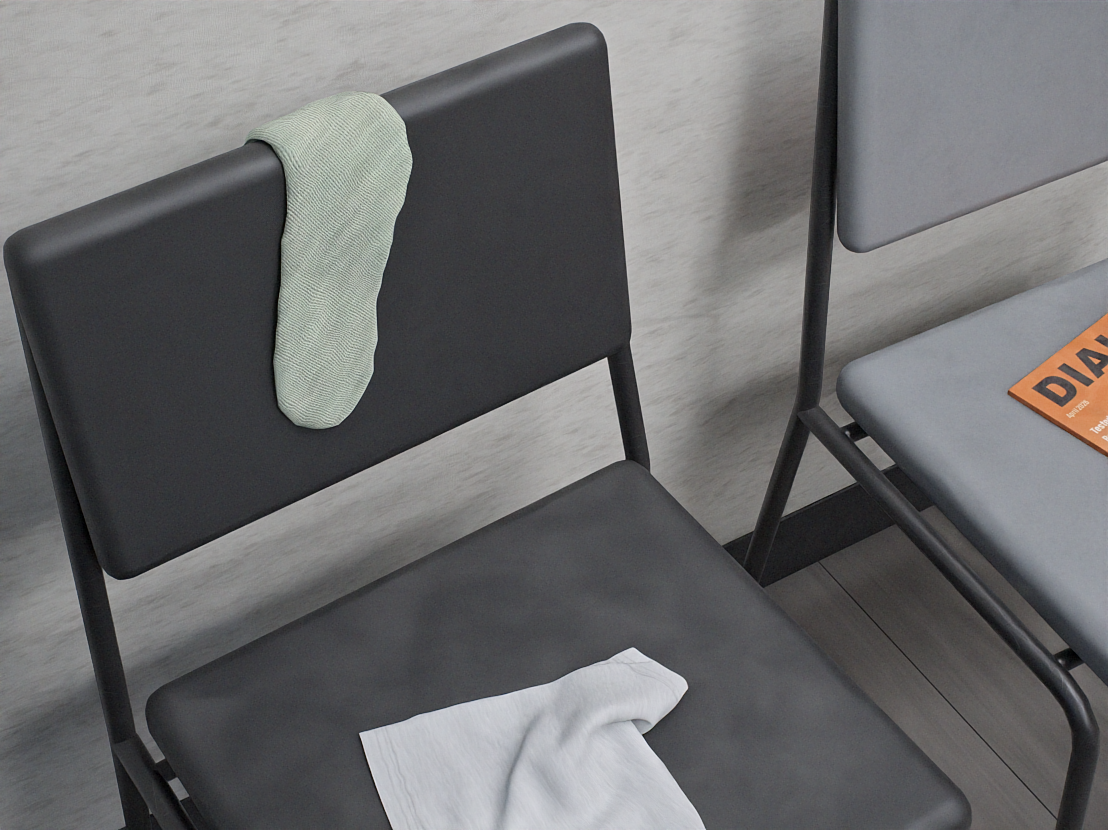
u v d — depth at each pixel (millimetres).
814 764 1246
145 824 1432
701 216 1550
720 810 1220
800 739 1260
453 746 1252
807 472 1881
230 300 1156
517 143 1226
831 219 1457
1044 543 1386
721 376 1703
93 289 1099
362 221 1164
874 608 1950
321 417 1228
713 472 1792
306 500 1508
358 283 1193
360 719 1272
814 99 1535
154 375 1150
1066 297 1584
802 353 1527
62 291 1088
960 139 1437
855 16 1336
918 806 1223
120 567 1205
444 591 1352
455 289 1253
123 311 1117
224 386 1183
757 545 1727
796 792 1230
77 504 1200
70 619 1448
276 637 1324
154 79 1186
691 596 1349
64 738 1531
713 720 1272
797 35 1477
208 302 1148
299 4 1209
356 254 1177
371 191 1158
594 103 1247
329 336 1200
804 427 1575
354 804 1223
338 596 1606
